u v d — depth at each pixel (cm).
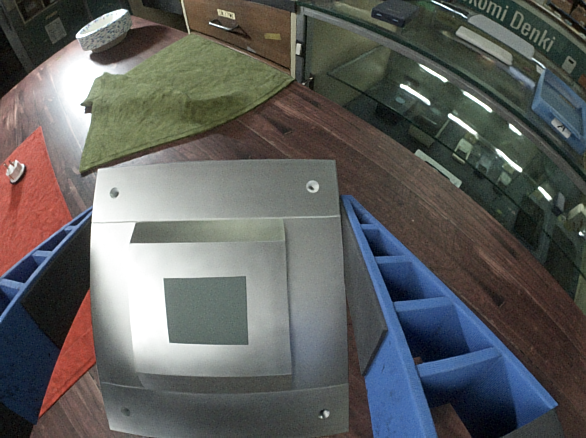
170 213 8.3
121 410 6.8
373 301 5.5
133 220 8.1
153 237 7.7
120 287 7.6
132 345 7.3
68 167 36.8
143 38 58.1
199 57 49.3
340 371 8.0
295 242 8.6
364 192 34.1
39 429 17.9
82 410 20.7
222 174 8.7
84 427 19.7
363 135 38.8
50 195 33.7
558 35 133.5
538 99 29.5
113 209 8.0
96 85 47.5
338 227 8.8
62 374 22.0
